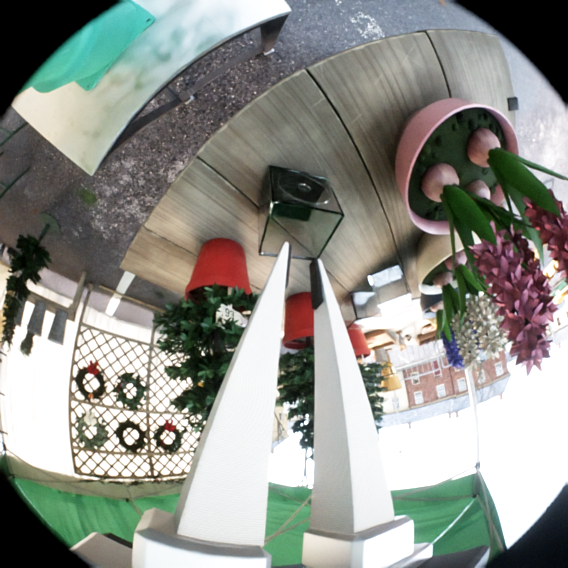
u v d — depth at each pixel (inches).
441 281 12.74
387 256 15.31
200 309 9.00
